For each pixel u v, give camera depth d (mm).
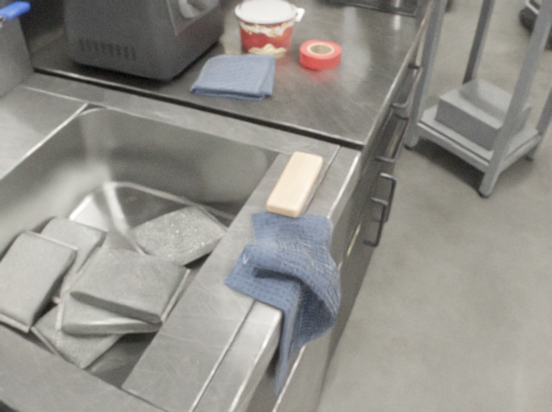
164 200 723
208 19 751
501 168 1704
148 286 537
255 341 417
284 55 782
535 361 1298
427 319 1411
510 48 2681
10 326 563
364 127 640
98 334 536
